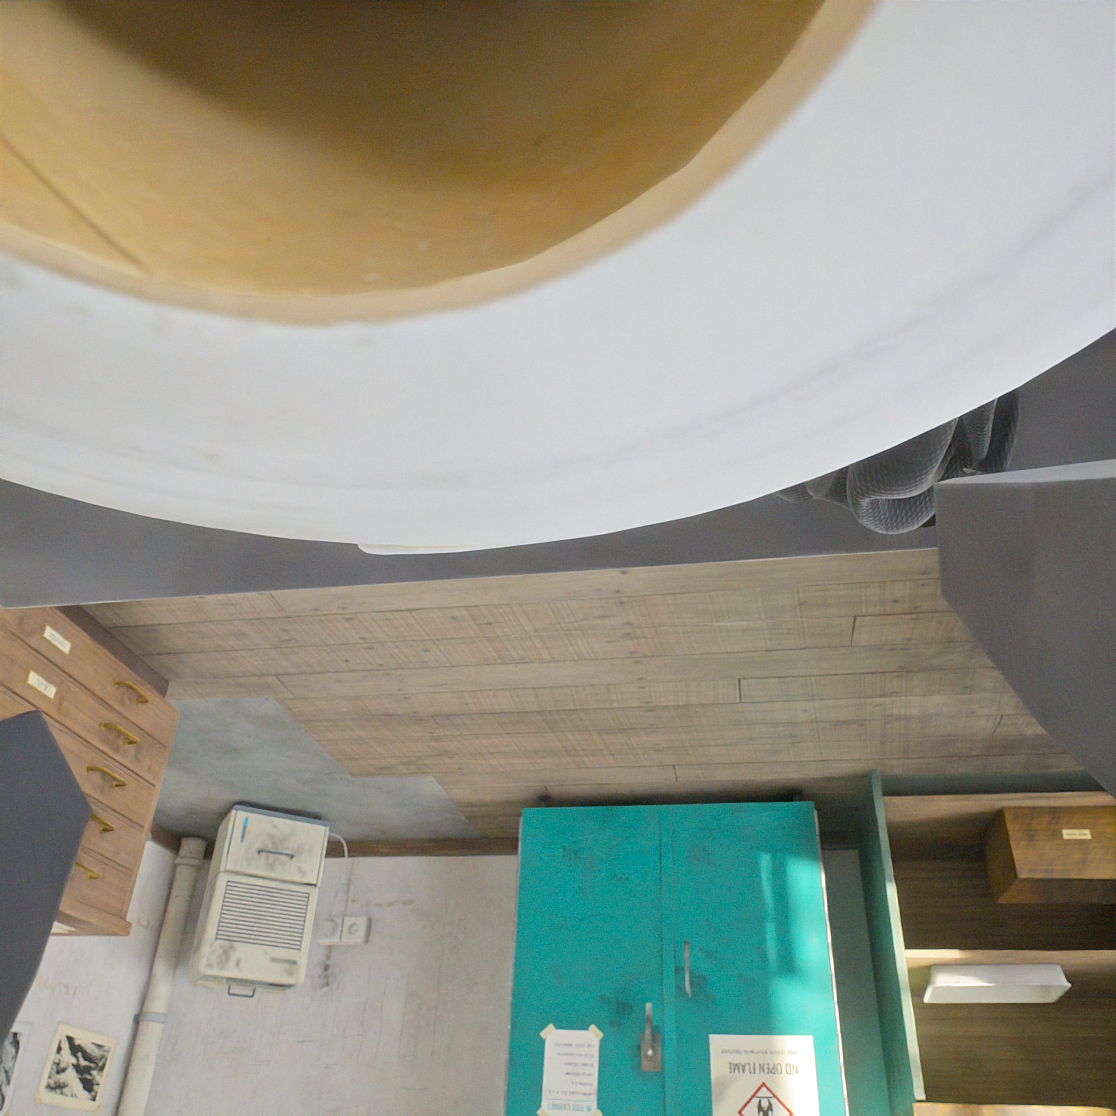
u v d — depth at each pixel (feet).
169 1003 11.490
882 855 9.014
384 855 11.931
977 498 0.229
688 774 9.776
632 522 0.345
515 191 0.262
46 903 0.238
